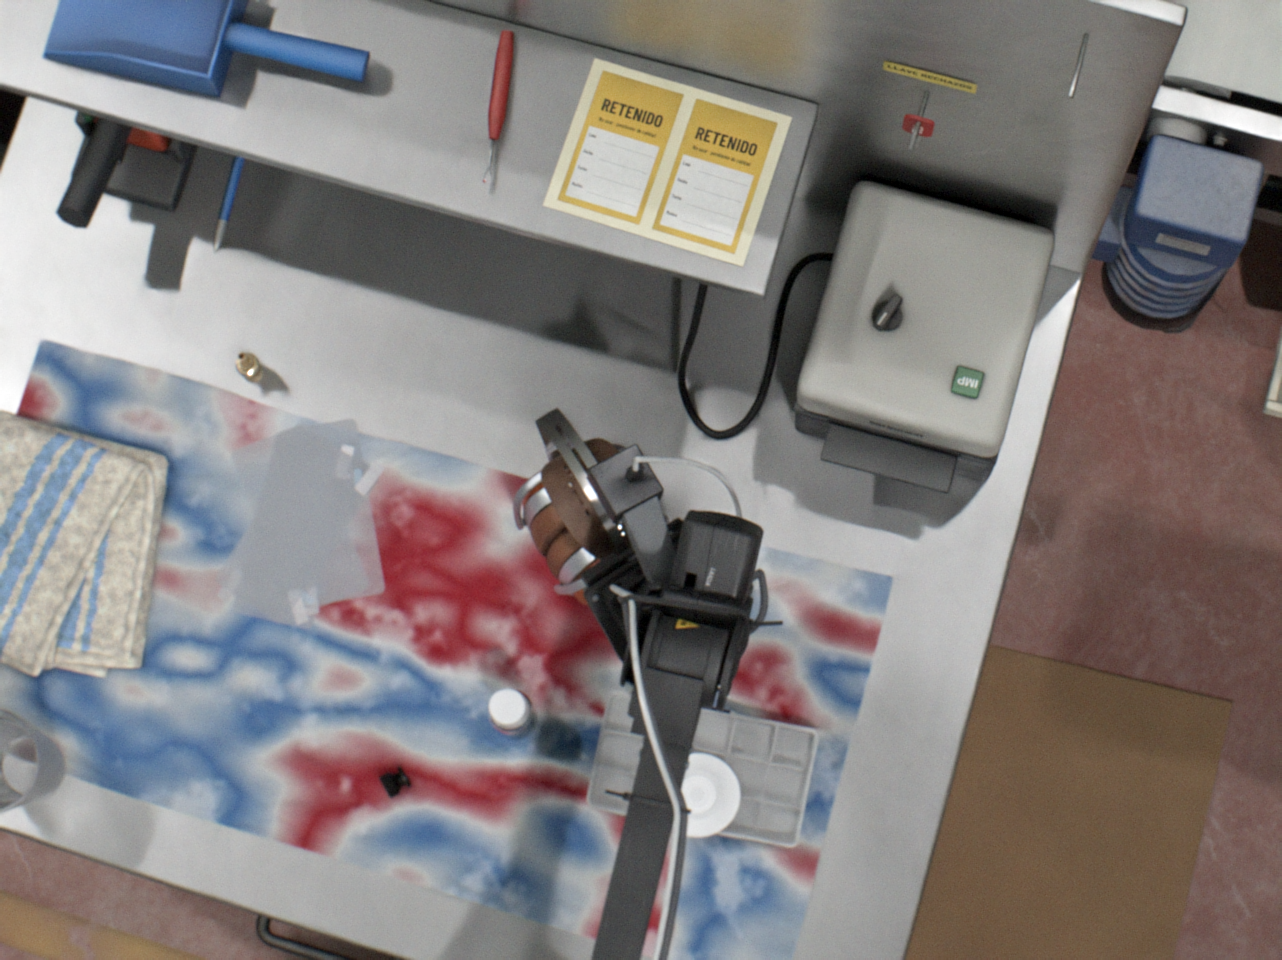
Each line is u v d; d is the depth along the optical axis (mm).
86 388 2438
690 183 2231
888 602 2401
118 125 2399
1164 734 3204
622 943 1964
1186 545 3279
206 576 2388
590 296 2479
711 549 2069
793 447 2442
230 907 3111
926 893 3139
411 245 2489
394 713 2356
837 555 2413
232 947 3096
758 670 2379
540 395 2450
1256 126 2707
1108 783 3184
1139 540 3280
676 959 2298
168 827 2319
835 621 2394
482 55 2262
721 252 2215
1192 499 3297
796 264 2485
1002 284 2338
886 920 2315
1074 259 2464
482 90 2252
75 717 2345
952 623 2397
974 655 2389
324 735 2348
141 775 2331
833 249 2499
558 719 2360
